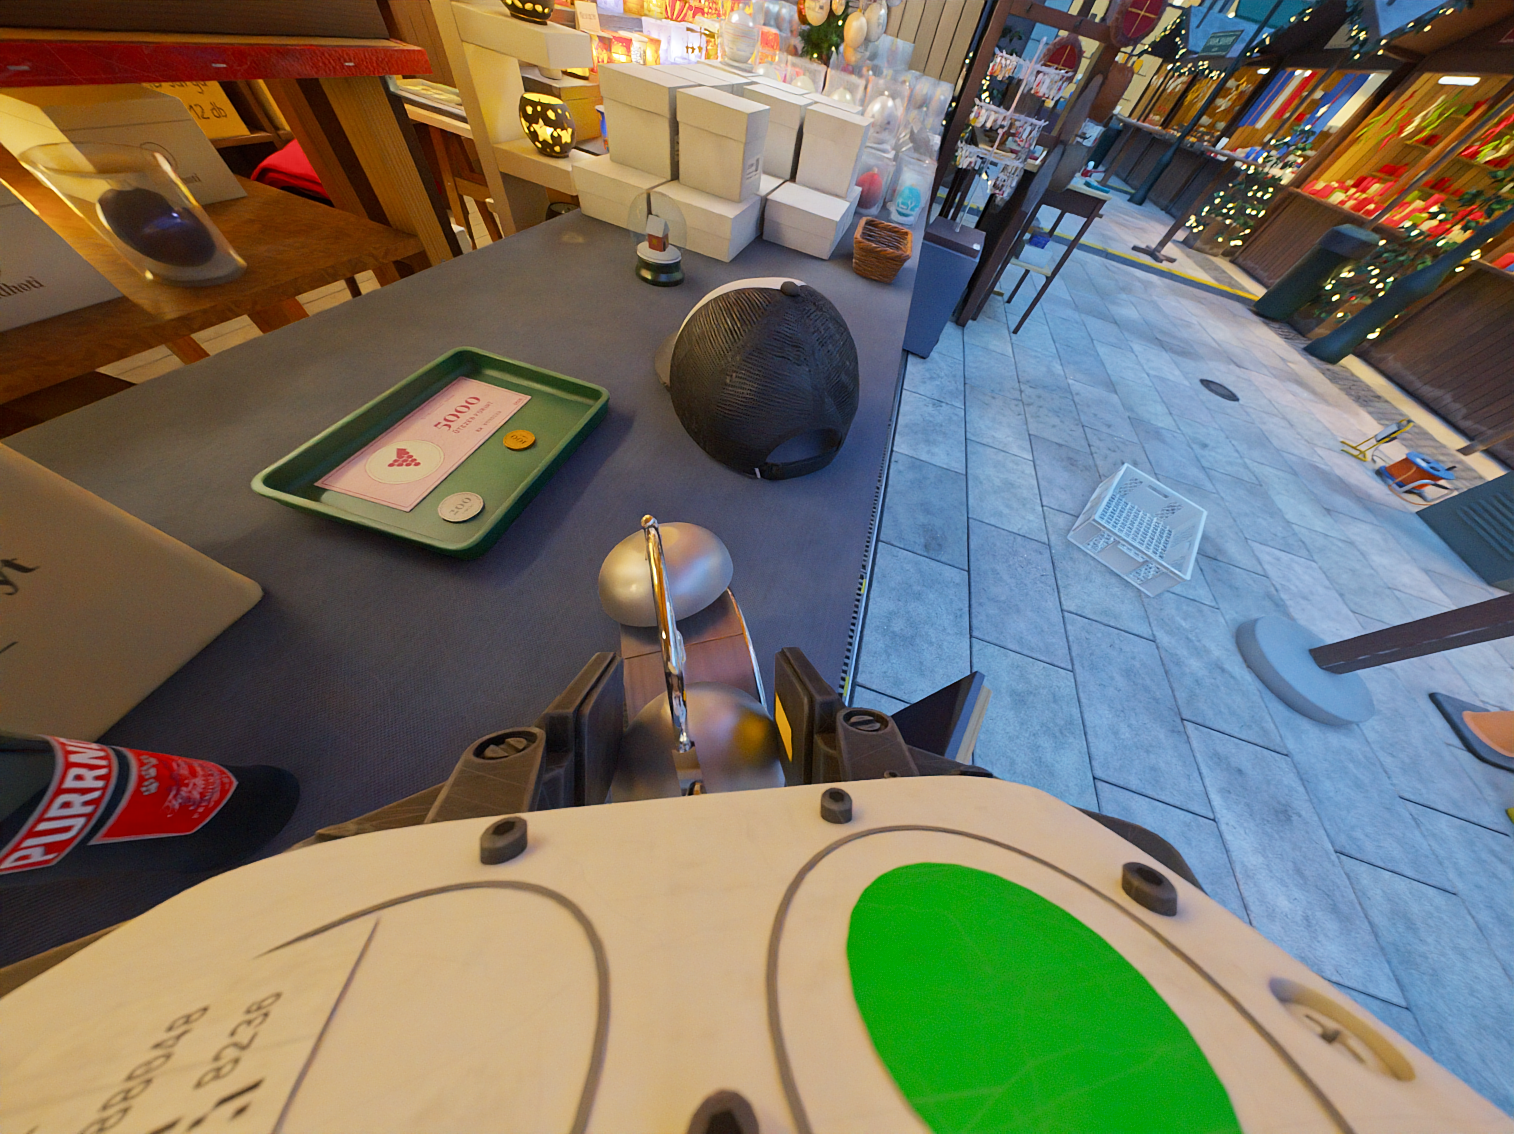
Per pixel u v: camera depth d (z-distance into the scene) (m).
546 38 0.576
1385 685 1.619
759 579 0.311
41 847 0.116
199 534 0.253
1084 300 3.925
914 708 0.493
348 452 0.303
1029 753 1.183
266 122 1.640
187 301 0.427
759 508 0.354
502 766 0.062
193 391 0.315
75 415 0.285
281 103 0.695
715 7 1.268
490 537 0.276
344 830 0.053
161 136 0.492
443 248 0.635
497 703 0.230
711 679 0.135
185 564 0.202
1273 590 1.842
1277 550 2.036
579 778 0.078
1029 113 2.208
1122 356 3.228
